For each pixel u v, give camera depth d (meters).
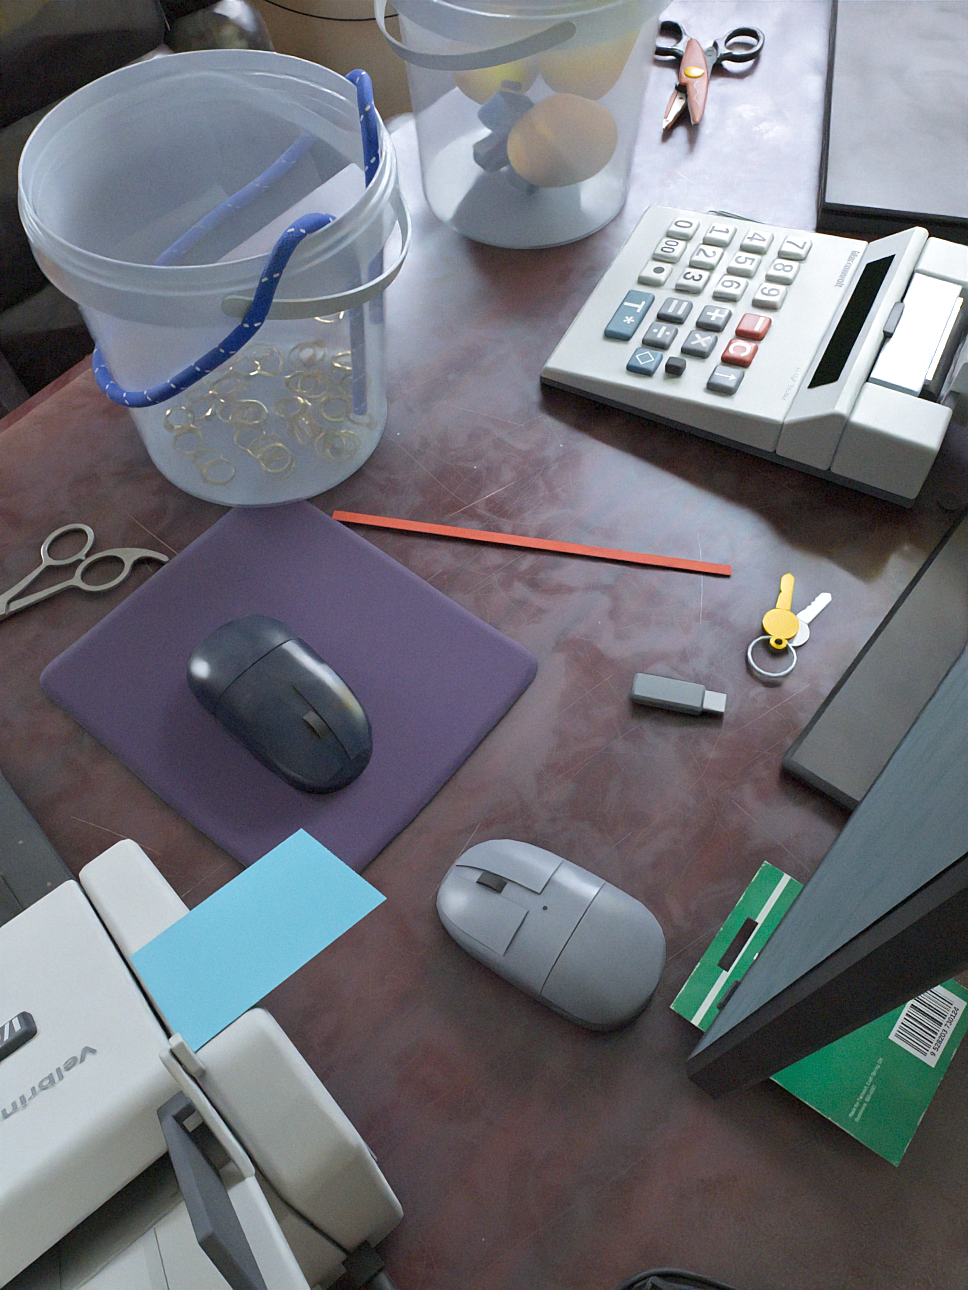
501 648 0.656
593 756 0.621
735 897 0.577
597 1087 0.529
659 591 0.679
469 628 0.663
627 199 0.877
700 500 0.716
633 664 0.652
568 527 0.706
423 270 0.837
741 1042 0.367
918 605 0.657
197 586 0.682
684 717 0.633
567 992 0.523
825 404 0.681
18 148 0.971
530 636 0.663
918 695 0.625
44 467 0.738
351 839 0.594
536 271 0.834
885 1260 0.489
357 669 0.649
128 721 0.633
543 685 0.645
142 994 0.393
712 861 0.588
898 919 0.251
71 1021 0.387
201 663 0.617
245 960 0.375
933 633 0.646
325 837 0.594
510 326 0.803
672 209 0.835
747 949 0.545
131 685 0.646
